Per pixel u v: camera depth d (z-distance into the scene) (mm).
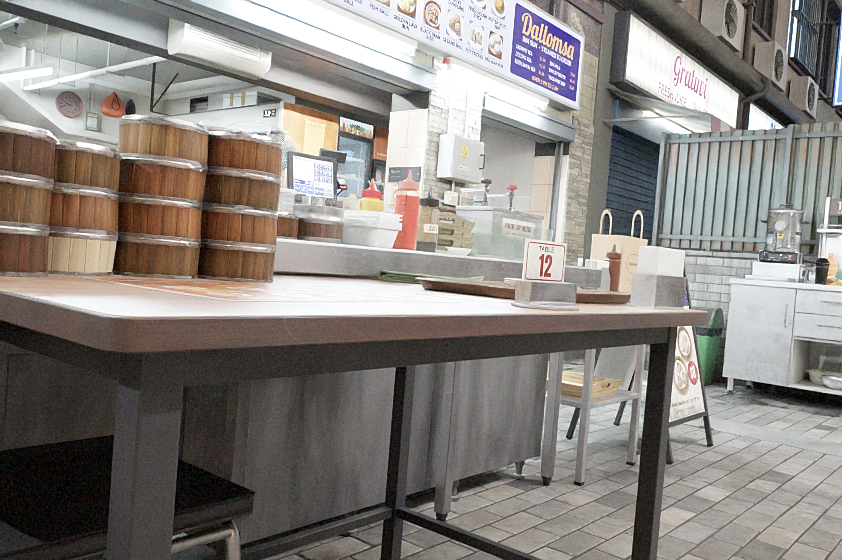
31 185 853
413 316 763
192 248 1096
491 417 2545
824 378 5098
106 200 991
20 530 851
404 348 838
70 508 932
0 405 1481
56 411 1564
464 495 2584
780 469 3317
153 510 604
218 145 1136
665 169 6557
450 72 5121
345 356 766
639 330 1340
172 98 7932
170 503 616
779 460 3492
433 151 5050
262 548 1590
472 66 5141
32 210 857
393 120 5210
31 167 851
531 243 1073
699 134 6371
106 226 992
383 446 2122
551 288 1078
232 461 1637
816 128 5768
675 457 3383
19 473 1049
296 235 1692
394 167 5171
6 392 1485
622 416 4276
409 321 758
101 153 976
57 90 7215
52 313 581
